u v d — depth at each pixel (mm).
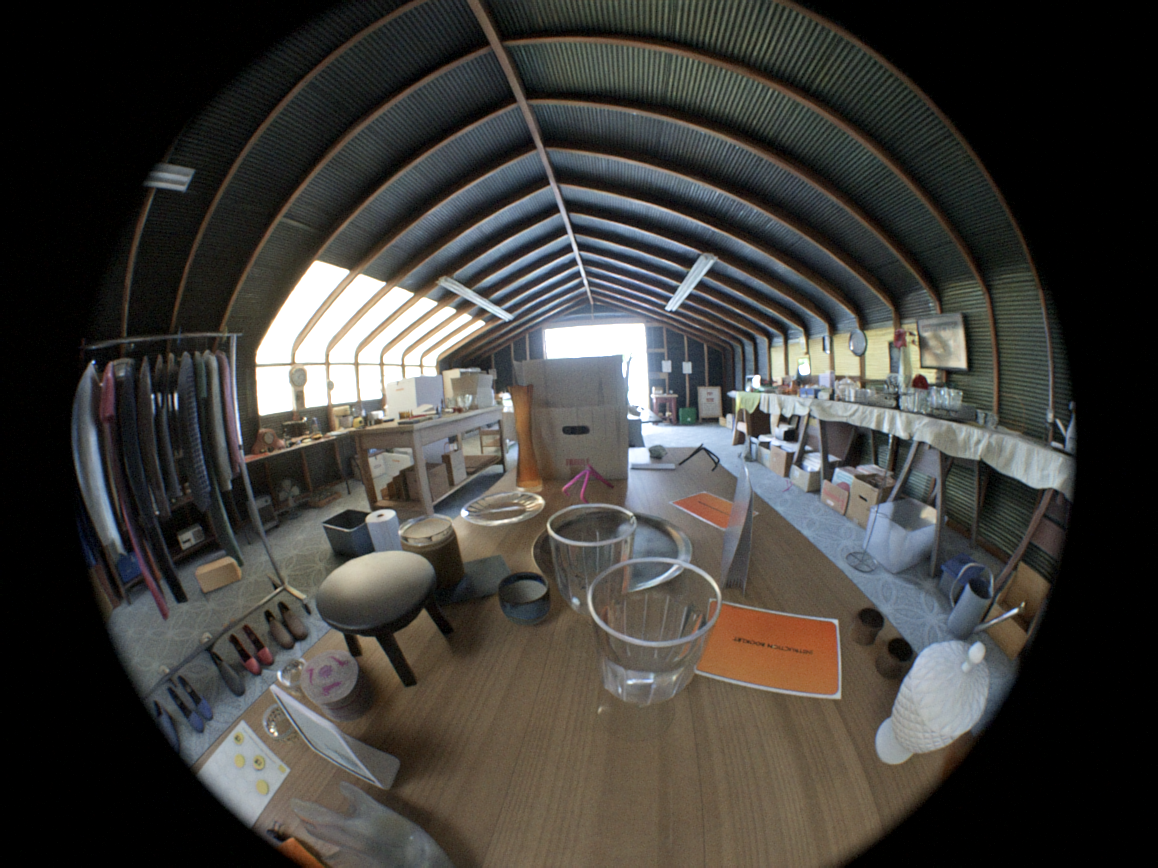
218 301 978
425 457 3345
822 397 2097
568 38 430
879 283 1392
